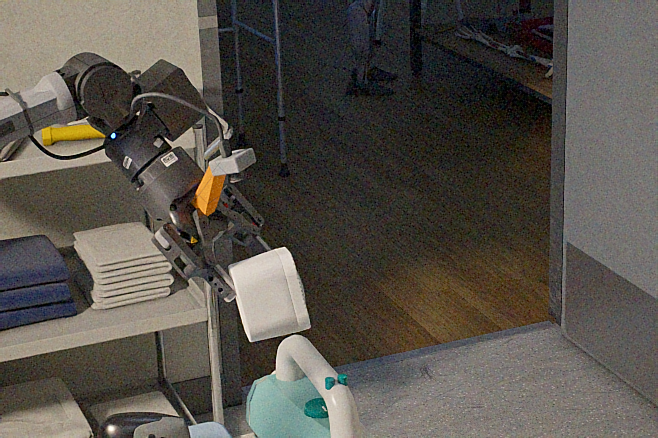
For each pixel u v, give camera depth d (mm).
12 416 3165
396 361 3943
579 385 3778
